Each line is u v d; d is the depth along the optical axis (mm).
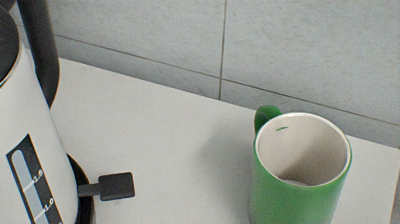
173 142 670
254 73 710
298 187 520
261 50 684
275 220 561
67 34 764
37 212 502
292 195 528
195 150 664
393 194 636
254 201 572
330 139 574
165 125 685
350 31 631
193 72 740
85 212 590
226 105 706
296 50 669
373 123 704
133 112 695
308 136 588
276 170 622
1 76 424
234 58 705
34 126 472
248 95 736
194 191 631
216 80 737
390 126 699
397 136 705
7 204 475
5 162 455
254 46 684
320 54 662
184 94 715
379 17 609
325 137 577
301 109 724
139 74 771
